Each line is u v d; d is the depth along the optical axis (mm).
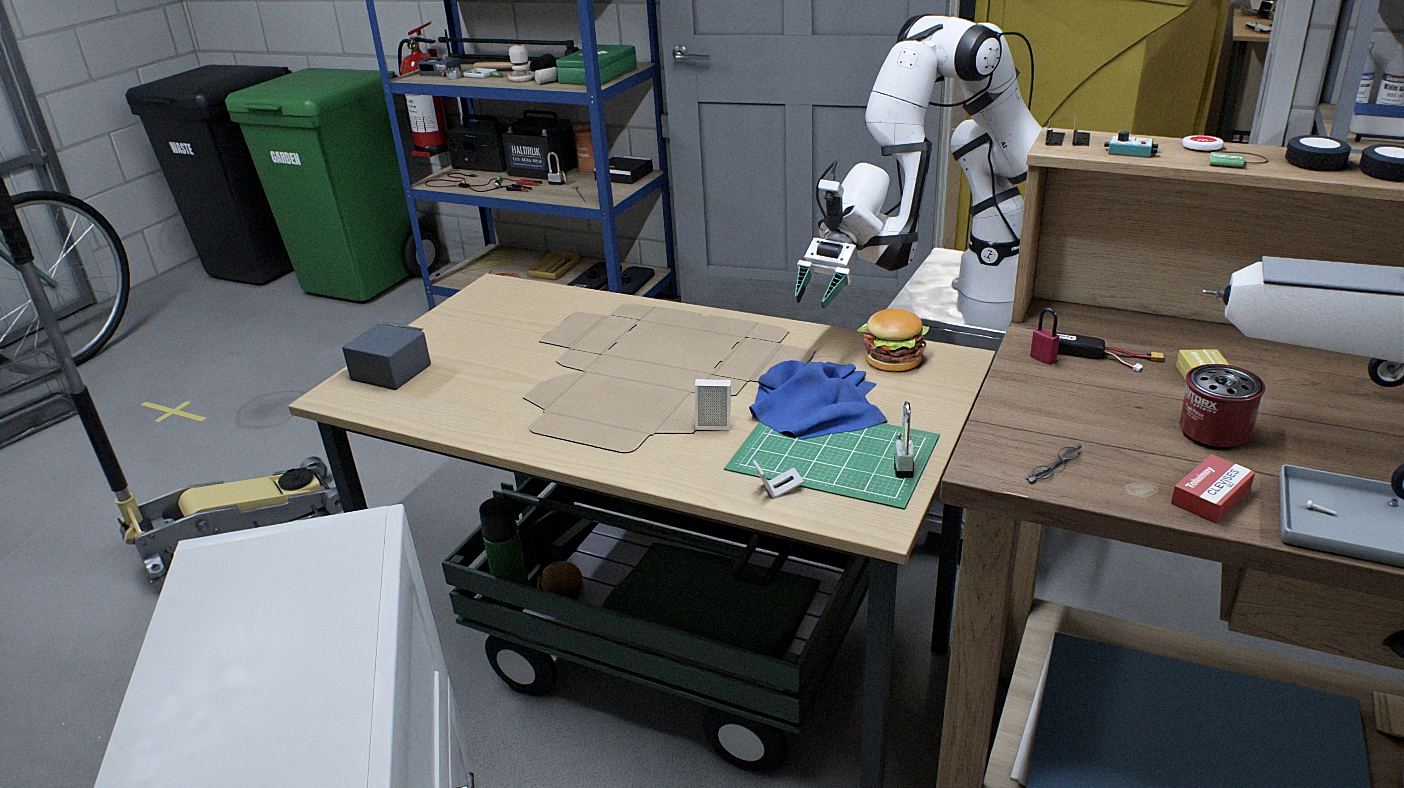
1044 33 3086
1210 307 1662
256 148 3847
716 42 3225
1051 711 1833
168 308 4205
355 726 1192
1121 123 3055
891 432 1685
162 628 1358
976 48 1815
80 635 2464
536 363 1973
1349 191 1380
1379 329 1222
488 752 2095
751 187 3459
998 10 3142
